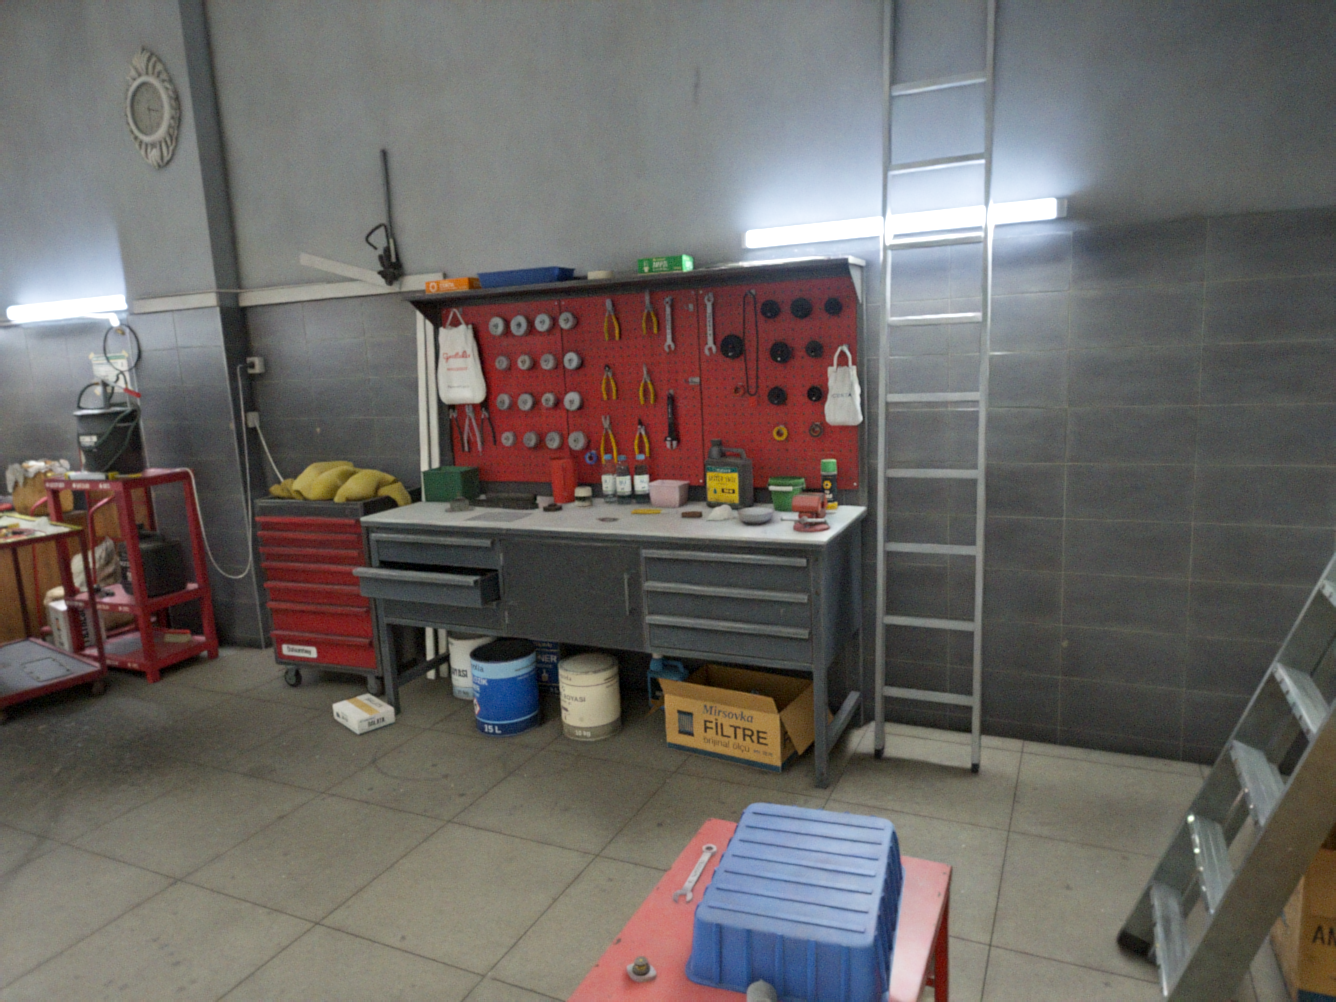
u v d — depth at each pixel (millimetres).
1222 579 3135
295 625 4409
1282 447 2992
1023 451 3341
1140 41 2973
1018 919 2464
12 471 5598
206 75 4716
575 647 4376
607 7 3744
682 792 3256
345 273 4510
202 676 4740
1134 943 2298
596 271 3752
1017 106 3161
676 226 3784
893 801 3118
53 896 2805
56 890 2837
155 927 2623
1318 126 2813
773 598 3150
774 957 1644
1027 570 3411
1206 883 1893
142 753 3822
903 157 3351
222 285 4838
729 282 3681
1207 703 3225
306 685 4530
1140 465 3183
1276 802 1715
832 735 3299
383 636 4035
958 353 3379
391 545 3921
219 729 4034
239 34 4620
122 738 3989
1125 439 3188
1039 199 3182
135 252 5026
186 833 3145
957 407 3414
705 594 3300
